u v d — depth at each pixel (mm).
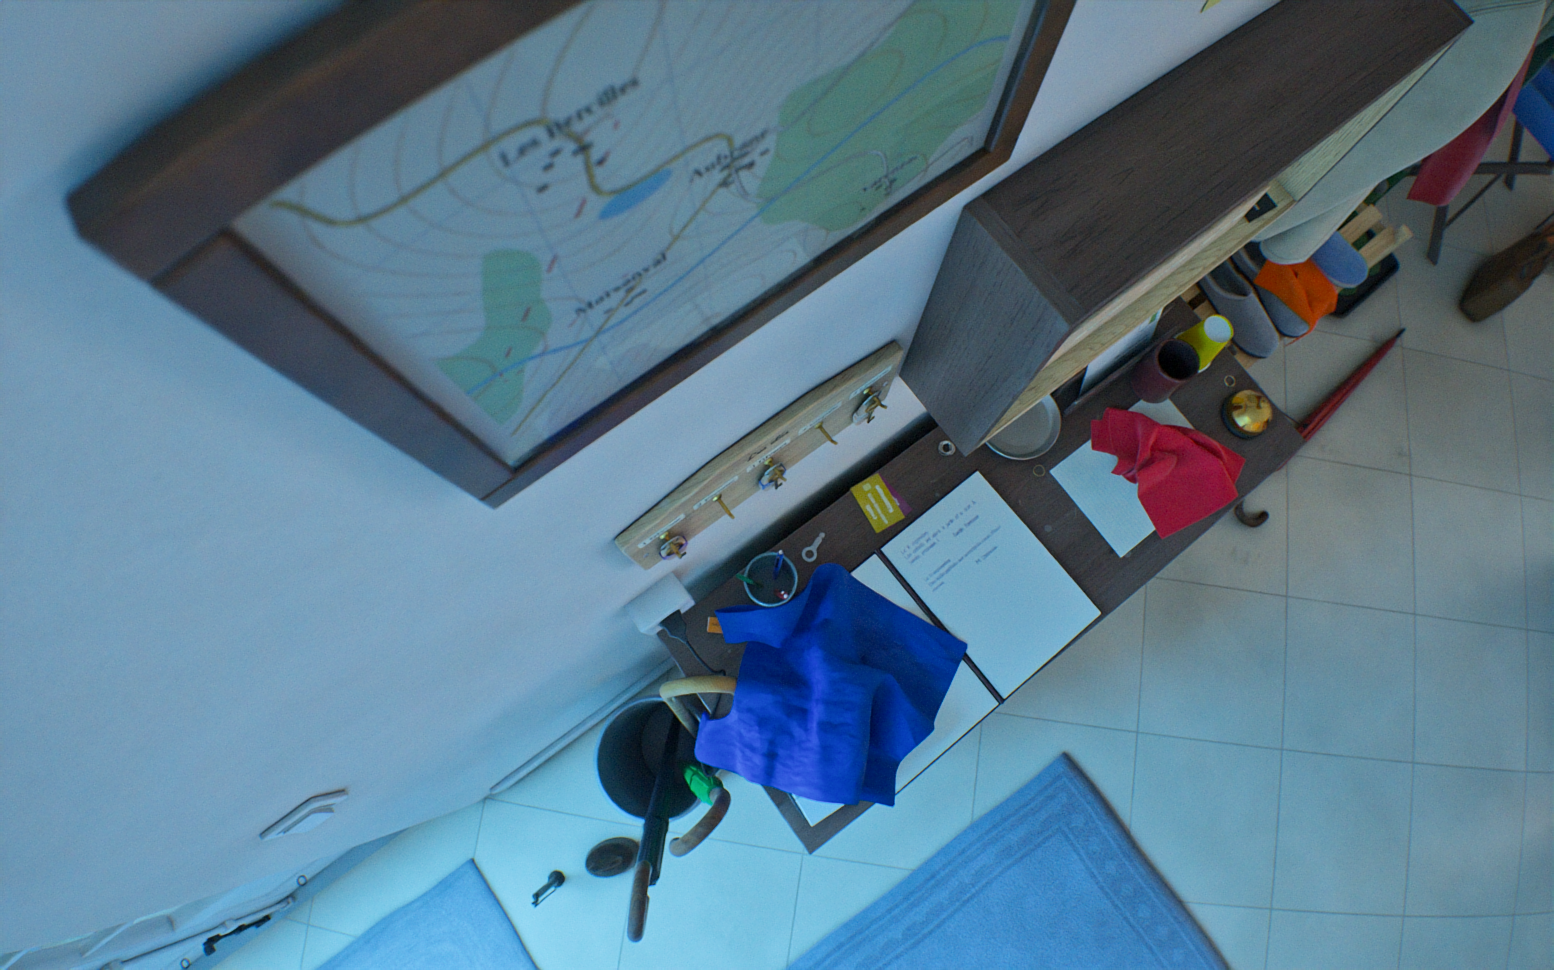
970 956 1837
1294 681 1993
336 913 1864
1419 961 1811
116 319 230
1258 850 1893
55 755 411
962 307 735
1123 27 530
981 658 1220
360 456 386
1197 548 2078
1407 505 2104
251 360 285
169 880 769
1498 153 2399
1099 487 1295
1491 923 1825
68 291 210
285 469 354
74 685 371
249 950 1837
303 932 1851
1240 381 1340
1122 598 1253
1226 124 652
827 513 1287
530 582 732
